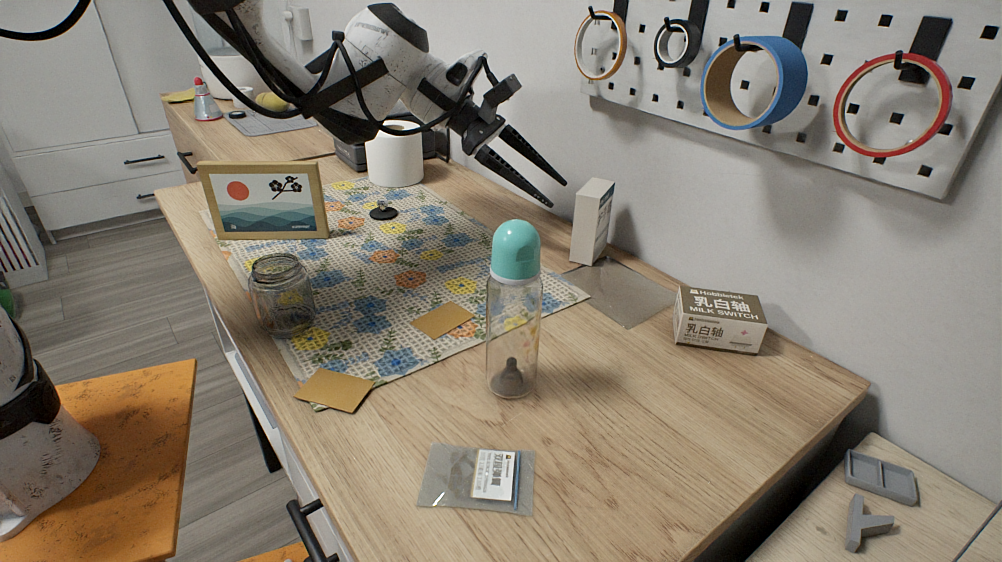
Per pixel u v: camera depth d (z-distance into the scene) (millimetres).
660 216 804
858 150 513
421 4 1129
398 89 707
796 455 531
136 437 714
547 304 727
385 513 461
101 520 613
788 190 641
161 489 649
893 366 608
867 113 534
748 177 675
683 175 750
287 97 622
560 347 655
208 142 1246
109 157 2403
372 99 690
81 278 2206
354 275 775
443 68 767
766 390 601
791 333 694
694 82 671
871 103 529
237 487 1400
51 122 2245
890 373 613
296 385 588
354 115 692
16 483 592
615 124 818
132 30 2290
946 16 465
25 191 2715
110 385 793
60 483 632
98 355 1814
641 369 625
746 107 628
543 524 456
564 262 827
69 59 2193
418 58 696
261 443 1375
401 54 675
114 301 2077
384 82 685
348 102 682
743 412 572
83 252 2380
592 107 843
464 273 788
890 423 630
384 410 561
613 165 846
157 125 2495
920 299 566
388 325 678
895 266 575
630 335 678
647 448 528
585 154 887
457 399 577
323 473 493
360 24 669
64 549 584
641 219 835
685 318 642
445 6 1065
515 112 996
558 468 505
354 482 486
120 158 2430
